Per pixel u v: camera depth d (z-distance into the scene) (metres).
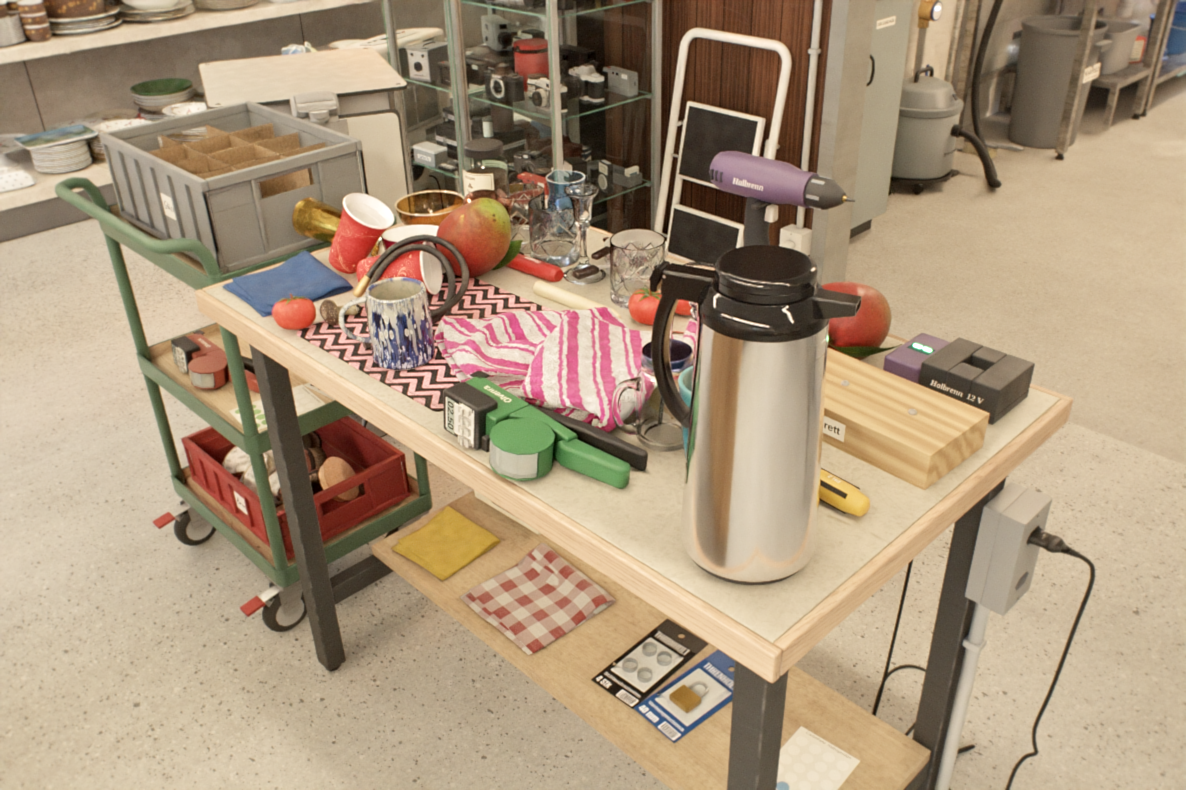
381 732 1.840
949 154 4.110
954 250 3.662
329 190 1.792
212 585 2.193
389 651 2.013
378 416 1.274
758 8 2.816
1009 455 1.150
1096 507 2.361
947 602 1.395
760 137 2.899
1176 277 3.427
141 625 2.091
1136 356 2.968
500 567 1.899
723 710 1.595
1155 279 3.417
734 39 2.881
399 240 1.641
